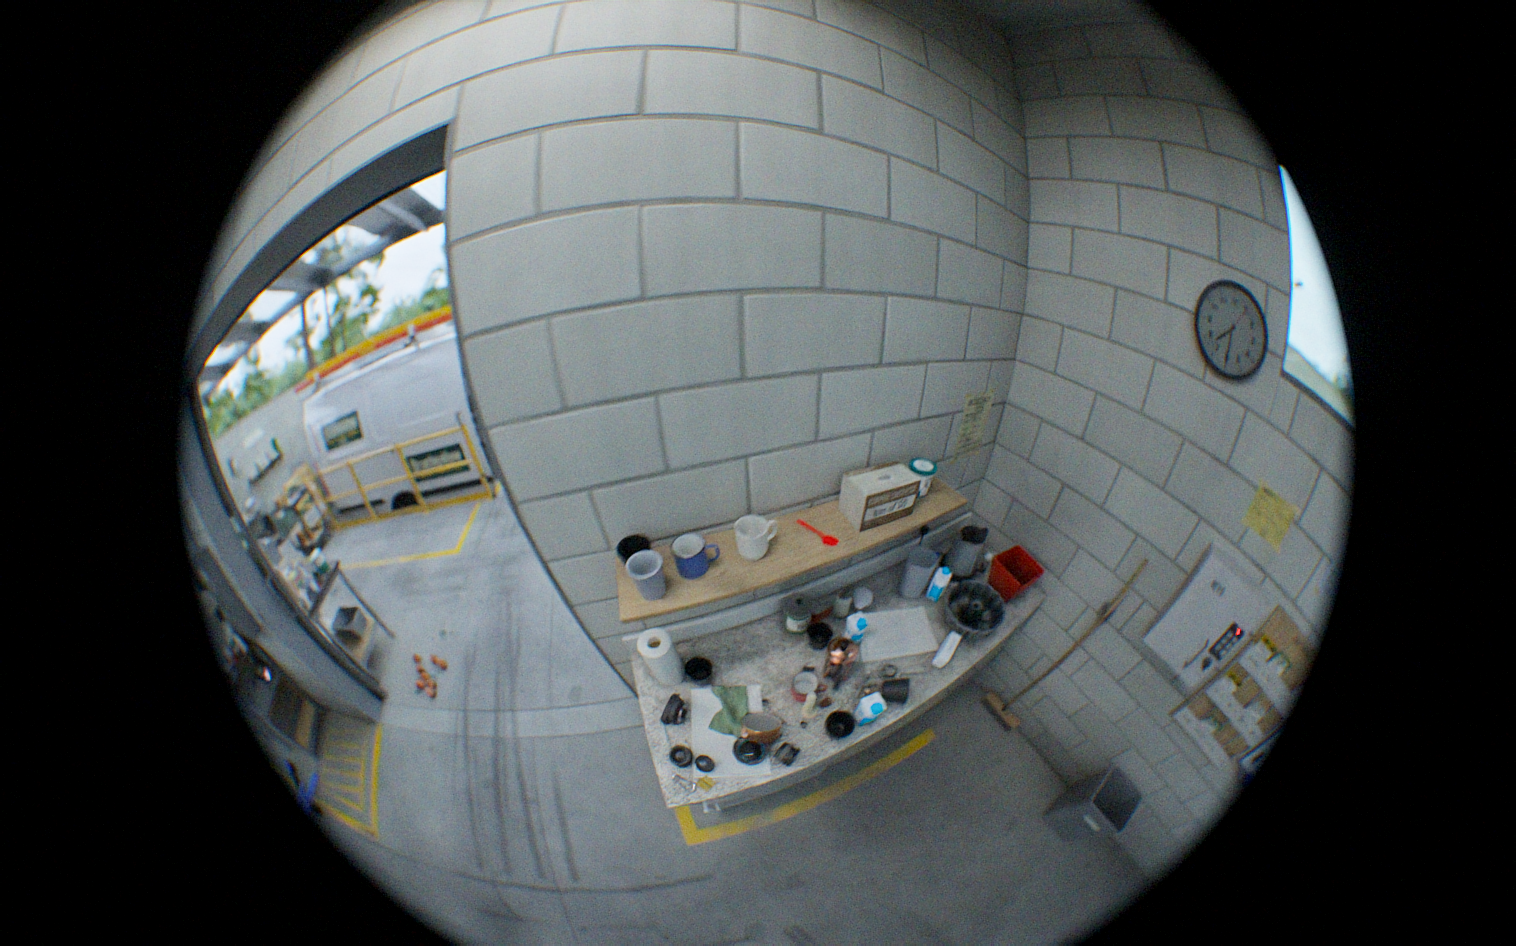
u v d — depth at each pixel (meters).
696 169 0.504
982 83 0.523
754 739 0.693
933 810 0.851
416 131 0.189
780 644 1.065
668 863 0.663
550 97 0.306
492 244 0.415
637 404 0.683
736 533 0.791
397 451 2.367
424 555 2.206
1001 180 0.741
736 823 0.911
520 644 1.697
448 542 2.444
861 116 0.532
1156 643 0.480
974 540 1.175
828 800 1.014
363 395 2.142
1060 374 0.959
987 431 1.275
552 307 0.525
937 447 1.158
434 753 0.735
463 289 0.424
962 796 0.875
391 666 1.087
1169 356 0.508
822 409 0.875
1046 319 0.956
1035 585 1.145
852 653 0.858
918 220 0.721
